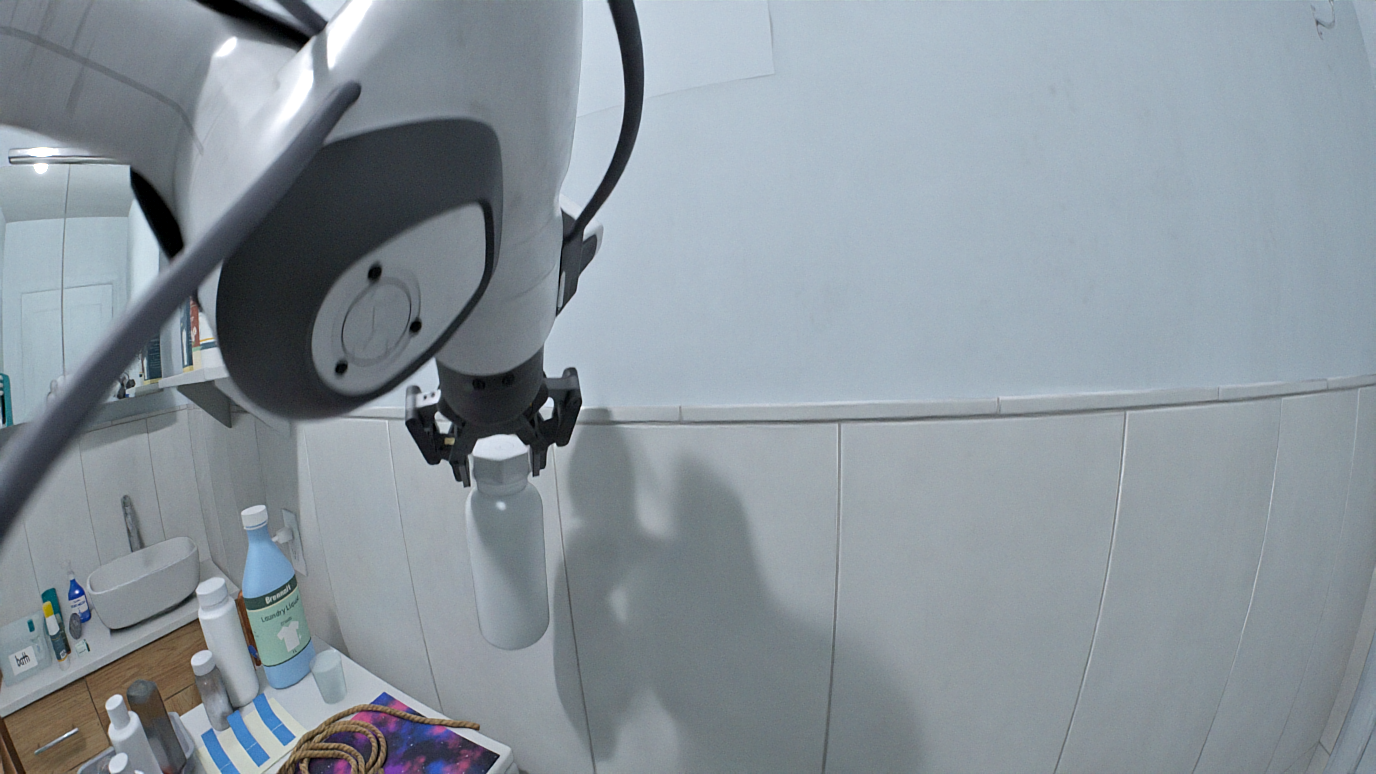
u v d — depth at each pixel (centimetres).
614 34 41.9
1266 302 22.6
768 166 39.2
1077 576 33.2
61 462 44.9
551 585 50.2
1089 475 32.3
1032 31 30.1
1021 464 34.5
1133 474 30.5
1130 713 31.0
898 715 39.8
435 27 10.8
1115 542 31.5
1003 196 33.2
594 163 44.0
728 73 39.1
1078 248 31.3
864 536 39.4
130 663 48.5
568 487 47.9
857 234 37.6
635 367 44.8
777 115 38.4
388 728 48.8
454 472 35.4
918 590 38.3
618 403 45.8
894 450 38.0
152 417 84.3
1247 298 23.9
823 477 40.0
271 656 48.7
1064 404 32.6
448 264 13.6
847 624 40.6
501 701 55.7
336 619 69.1
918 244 36.1
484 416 26.8
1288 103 16.7
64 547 42.1
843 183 37.4
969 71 32.7
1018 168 32.5
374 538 60.6
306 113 8.8
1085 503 32.6
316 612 72.2
